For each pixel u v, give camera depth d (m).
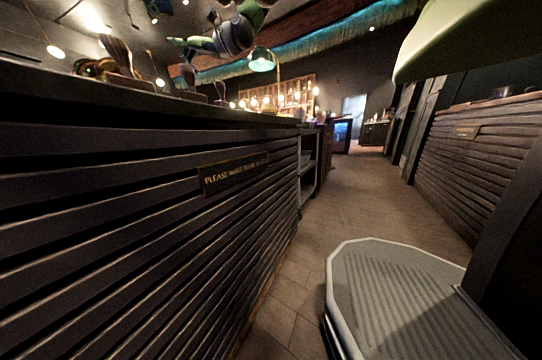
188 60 0.586
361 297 0.549
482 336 0.490
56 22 4.775
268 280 0.762
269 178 0.647
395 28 5.259
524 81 1.591
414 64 0.378
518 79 1.598
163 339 0.349
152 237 0.306
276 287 0.836
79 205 0.227
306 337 0.662
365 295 0.554
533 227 0.419
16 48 4.619
